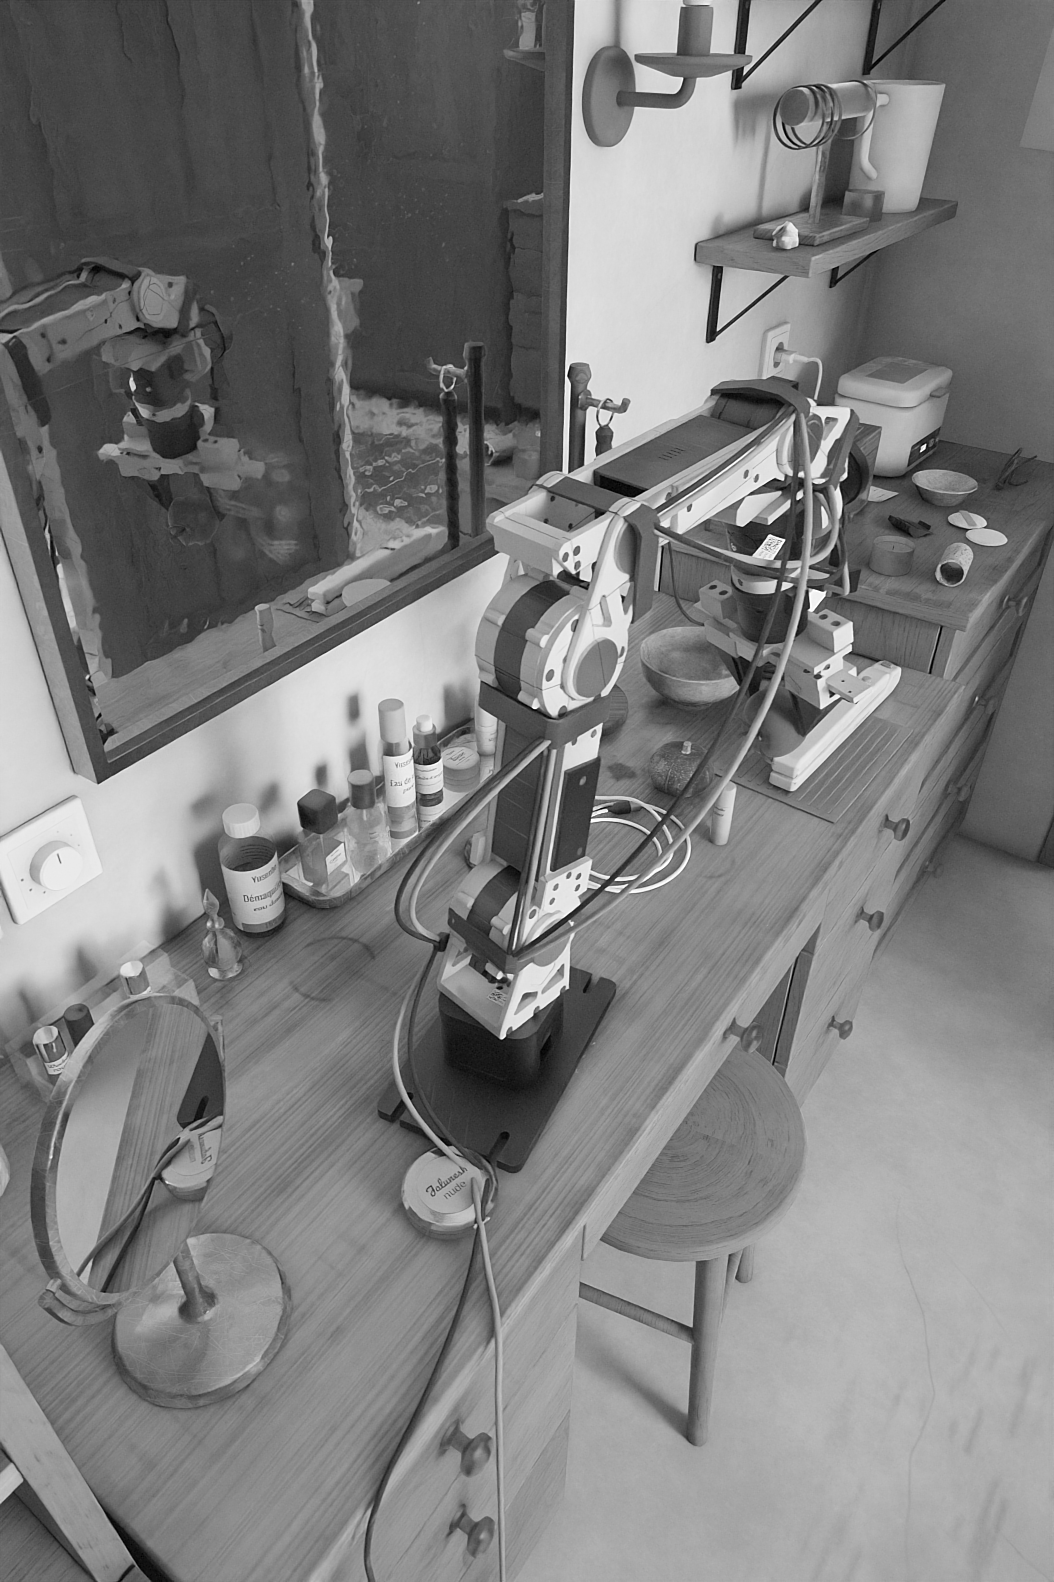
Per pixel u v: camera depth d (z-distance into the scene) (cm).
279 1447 65.8
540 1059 87.7
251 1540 61.8
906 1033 189.5
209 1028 65.9
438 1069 87.8
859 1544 126.5
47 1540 58.2
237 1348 69.2
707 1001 95.3
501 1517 82.8
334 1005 94.7
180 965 98.5
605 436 109.9
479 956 81.4
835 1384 141.3
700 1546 126.3
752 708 94.9
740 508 78.3
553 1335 91.5
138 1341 69.5
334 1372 69.4
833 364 191.5
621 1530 127.6
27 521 71.2
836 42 148.9
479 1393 79.9
